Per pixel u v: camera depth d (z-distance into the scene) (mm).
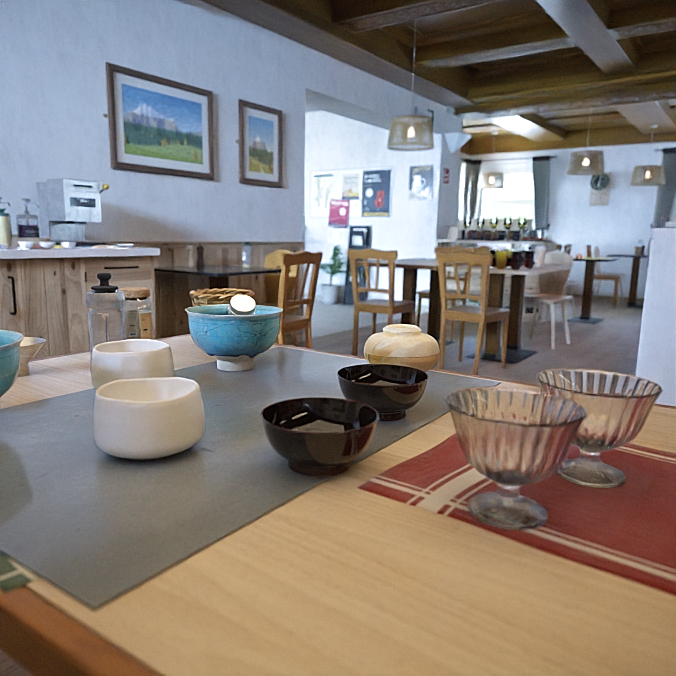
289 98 5034
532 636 382
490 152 10395
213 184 4447
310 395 918
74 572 438
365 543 490
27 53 3264
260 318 1018
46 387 950
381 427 773
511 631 386
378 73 5949
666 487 612
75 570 440
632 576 450
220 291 1324
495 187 9786
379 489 591
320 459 588
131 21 3752
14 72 3219
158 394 728
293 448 587
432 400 903
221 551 474
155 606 404
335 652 363
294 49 5018
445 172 7627
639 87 6342
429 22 5457
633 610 411
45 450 674
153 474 612
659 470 656
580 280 9841
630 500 579
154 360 875
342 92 5636
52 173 3444
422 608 407
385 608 406
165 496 563
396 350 966
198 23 4175
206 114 4307
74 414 805
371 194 8146
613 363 4813
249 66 4616
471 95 7216
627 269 9421
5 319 2650
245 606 406
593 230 9631
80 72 3516
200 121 4269
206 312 1127
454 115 7656
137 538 486
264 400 886
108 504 545
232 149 4565
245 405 859
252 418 800
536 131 8927
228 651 363
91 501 550
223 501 554
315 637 376
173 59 4037
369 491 586
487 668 353
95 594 412
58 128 3445
